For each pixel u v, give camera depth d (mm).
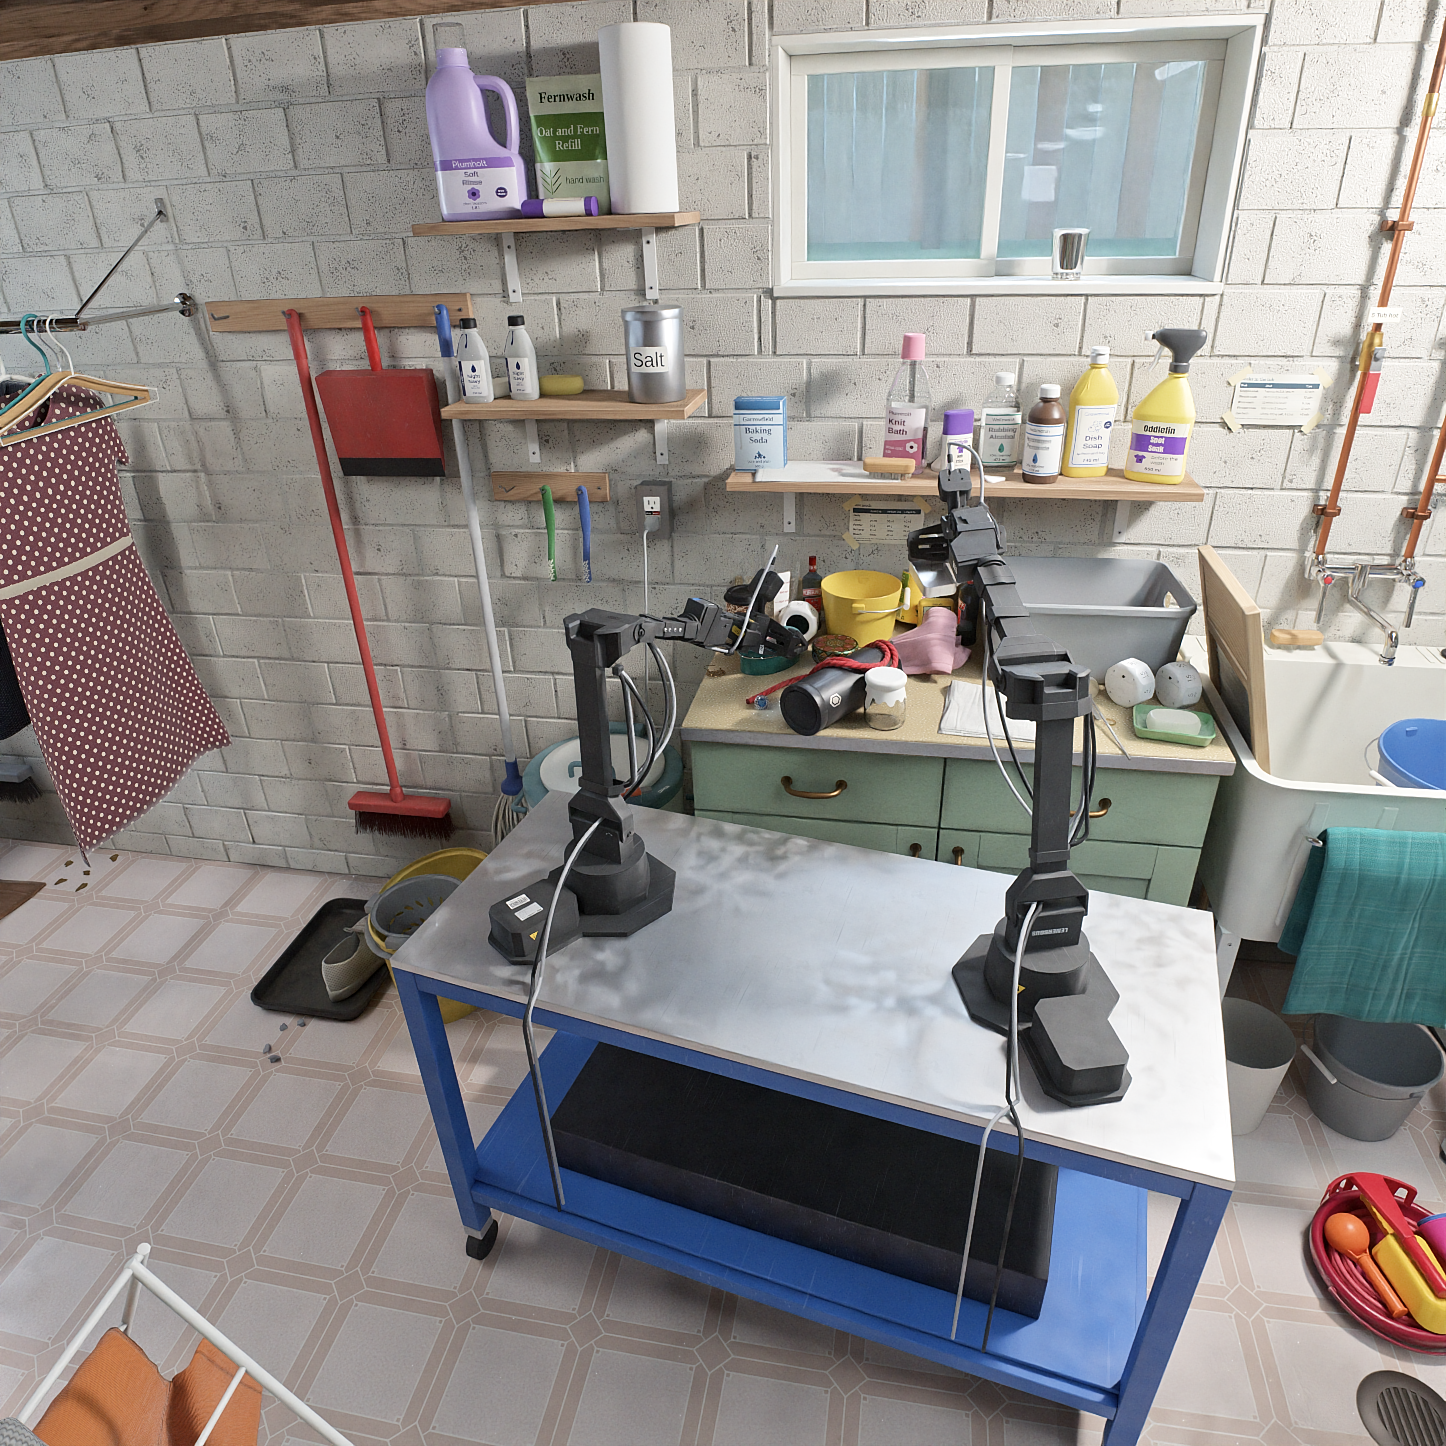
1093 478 1777
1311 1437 1428
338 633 2367
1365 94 1504
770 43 1627
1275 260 1639
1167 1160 1064
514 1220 1804
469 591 2244
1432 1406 1452
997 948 1262
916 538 1507
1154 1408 1478
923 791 1660
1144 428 1705
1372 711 1865
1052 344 1769
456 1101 1554
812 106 4849
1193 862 1630
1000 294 1750
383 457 2062
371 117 1790
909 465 1767
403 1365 1574
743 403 1821
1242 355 1723
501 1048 2178
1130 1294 1424
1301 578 1886
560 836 1652
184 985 2380
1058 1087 1143
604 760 1386
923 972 1339
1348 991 1544
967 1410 1489
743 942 1405
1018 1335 1379
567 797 1758
